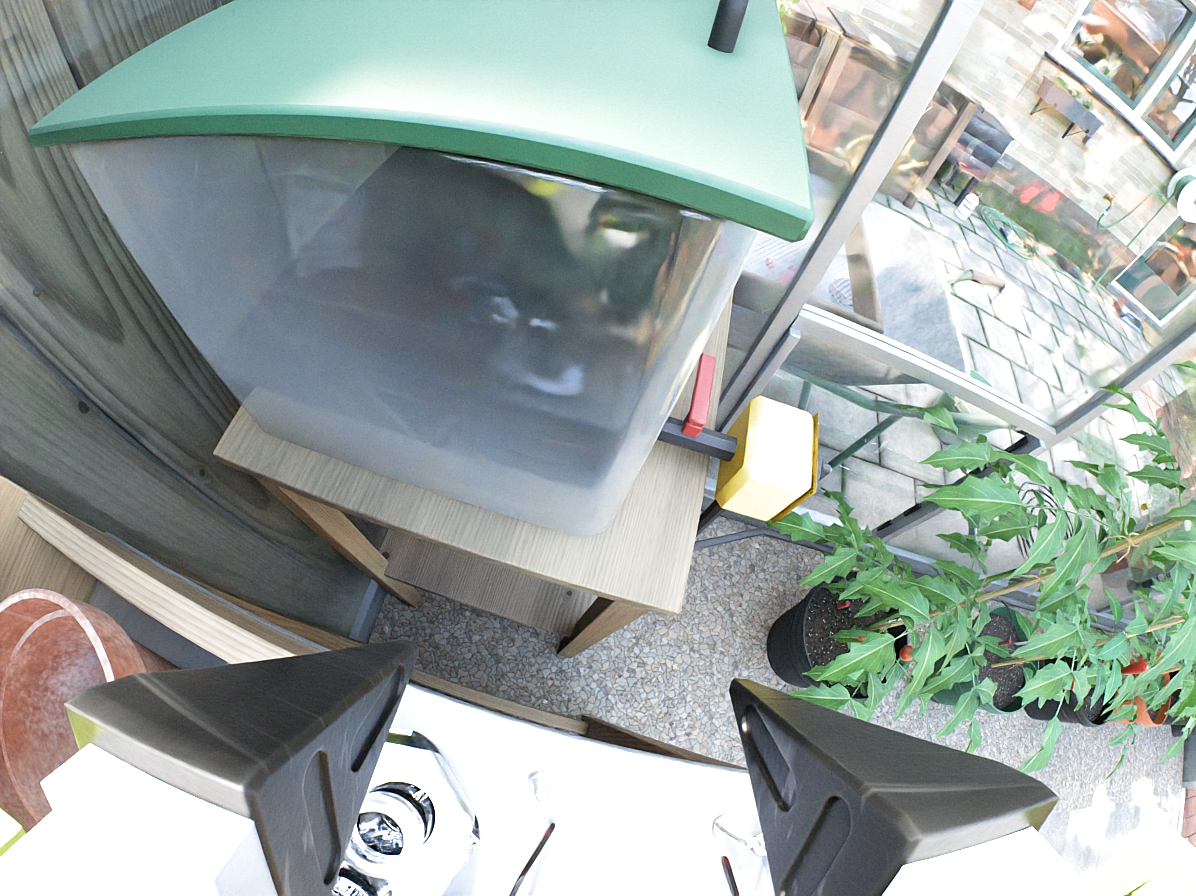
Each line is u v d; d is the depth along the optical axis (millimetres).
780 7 1138
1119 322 2428
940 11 274
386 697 75
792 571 1244
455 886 228
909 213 2269
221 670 54
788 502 379
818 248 555
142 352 346
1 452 217
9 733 138
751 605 1191
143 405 365
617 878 240
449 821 227
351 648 79
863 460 1449
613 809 261
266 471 382
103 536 254
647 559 390
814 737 62
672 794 268
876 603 758
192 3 224
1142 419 370
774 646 1089
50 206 203
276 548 706
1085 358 2020
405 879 195
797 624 948
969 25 262
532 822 253
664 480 423
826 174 1086
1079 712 872
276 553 681
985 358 1792
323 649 284
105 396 315
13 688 151
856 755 55
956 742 1052
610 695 1061
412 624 1079
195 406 440
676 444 408
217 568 538
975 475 813
